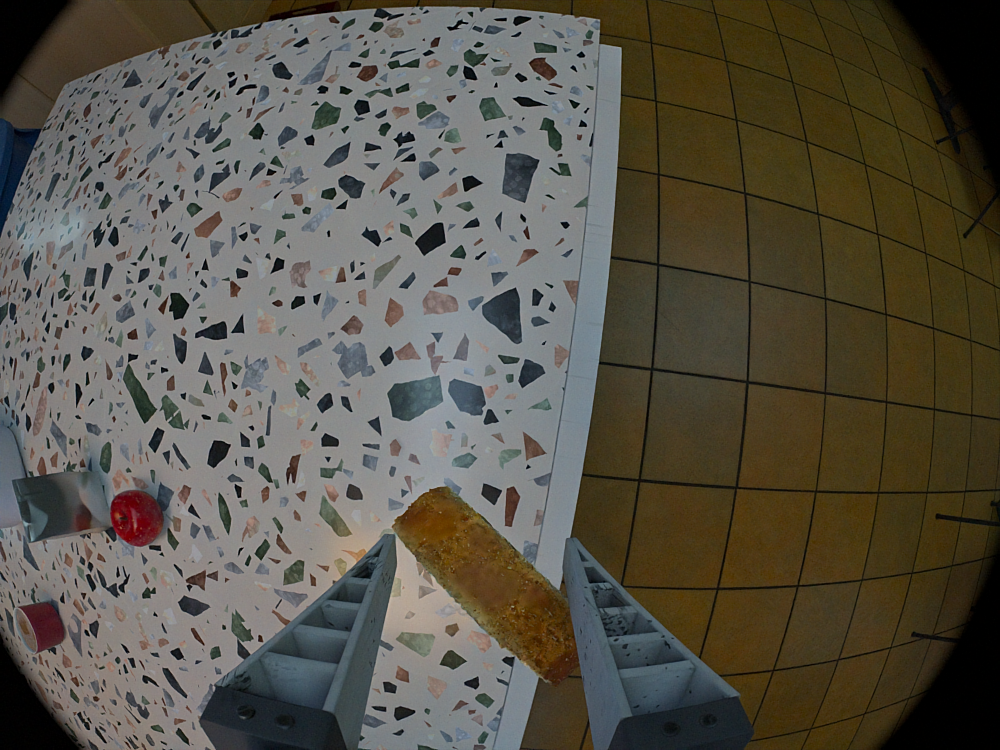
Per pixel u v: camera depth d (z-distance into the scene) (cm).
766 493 126.8
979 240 126.7
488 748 44.2
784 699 115.6
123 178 58.0
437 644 46.4
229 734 7.5
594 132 52.3
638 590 126.9
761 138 140.4
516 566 16.0
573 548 16.7
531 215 51.2
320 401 50.6
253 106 56.8
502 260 50.9
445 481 48.6
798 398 129.3
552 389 48.8
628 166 142.5
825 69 142.3
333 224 53.1
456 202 52.1
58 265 57.6
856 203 134.6
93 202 58.3
